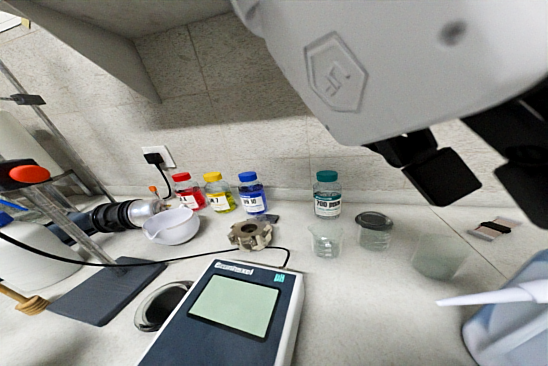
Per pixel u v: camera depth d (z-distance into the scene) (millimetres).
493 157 329
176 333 160
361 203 434
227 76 355
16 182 169
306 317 198
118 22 295
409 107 58
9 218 248
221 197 420
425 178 104
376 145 113
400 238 305
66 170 604
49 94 482
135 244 357
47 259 266
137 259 298
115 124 488
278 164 442
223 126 418
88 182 675
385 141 103
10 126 447
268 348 141
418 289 217
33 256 254
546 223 64
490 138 59
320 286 233
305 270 259
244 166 469
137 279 257
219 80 363
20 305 222
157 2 258
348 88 74
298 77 98
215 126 423
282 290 181
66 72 432
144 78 379
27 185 175
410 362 155
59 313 220
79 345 192
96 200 626
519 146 56
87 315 212
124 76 342
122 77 339
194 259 301
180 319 169
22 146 460
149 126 466
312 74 84
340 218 380
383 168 388
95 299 232
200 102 398
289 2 63
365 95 68
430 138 105
